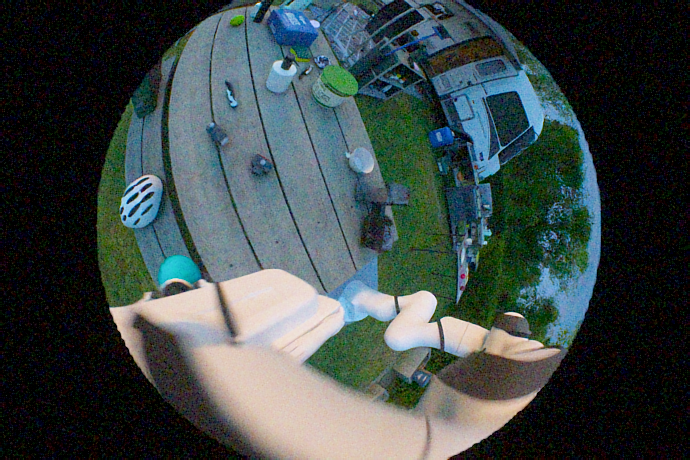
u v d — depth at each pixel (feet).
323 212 1.686
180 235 1.405
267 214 1.334
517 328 0.576
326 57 1.502
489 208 8.065
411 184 7.183
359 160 1.968
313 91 1.463
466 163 9.211
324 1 2.933
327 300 0.363
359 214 1.988
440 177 9.748
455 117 8.191
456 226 10.835
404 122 7.127
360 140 2.004
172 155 0.744
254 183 1.250
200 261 1.667
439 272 9.697
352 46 5.014
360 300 2.093
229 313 0.171
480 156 7.764
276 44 1.120
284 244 1.434
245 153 1.175
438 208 9.271
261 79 1.139
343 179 1.838
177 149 0.767
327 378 4.349
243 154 1.165
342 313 0.320
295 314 0.257
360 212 1.997
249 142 1.186
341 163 1.818
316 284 1.632
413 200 7.262
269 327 0.208
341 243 1.827
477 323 8.809
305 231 1.564
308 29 1.065
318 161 1.653
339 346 4.721
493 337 0.720
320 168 1.679
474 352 0.183
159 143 1.038
